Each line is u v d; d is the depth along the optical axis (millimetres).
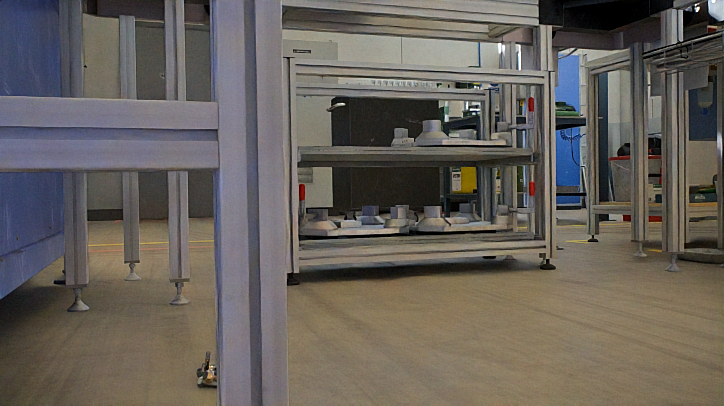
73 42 1443
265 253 442
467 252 1990
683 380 868
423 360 990
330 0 1920
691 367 930
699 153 4945
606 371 916
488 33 2338
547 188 2077
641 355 1001
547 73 2071
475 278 1903
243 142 436
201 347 1096
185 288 1788
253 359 446
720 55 1729
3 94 1042
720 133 2072
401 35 2259
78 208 1451
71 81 1448
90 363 1002
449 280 1869
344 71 1858
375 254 1909
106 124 409
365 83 7590
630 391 824
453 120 5082
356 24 2188
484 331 1187
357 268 2196
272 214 443
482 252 2007
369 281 1873
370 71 1883
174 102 422
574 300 1503
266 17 440
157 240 3696
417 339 1131
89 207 6716
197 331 1225
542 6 2143
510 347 1064
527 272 2023
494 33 2298
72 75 1449
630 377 885
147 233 4387
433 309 1415
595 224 3140
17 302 1593
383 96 2301
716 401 781
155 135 424
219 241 437
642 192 2427
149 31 6837
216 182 448
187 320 1333
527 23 2126
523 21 2121
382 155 1996
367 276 1984
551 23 2155
